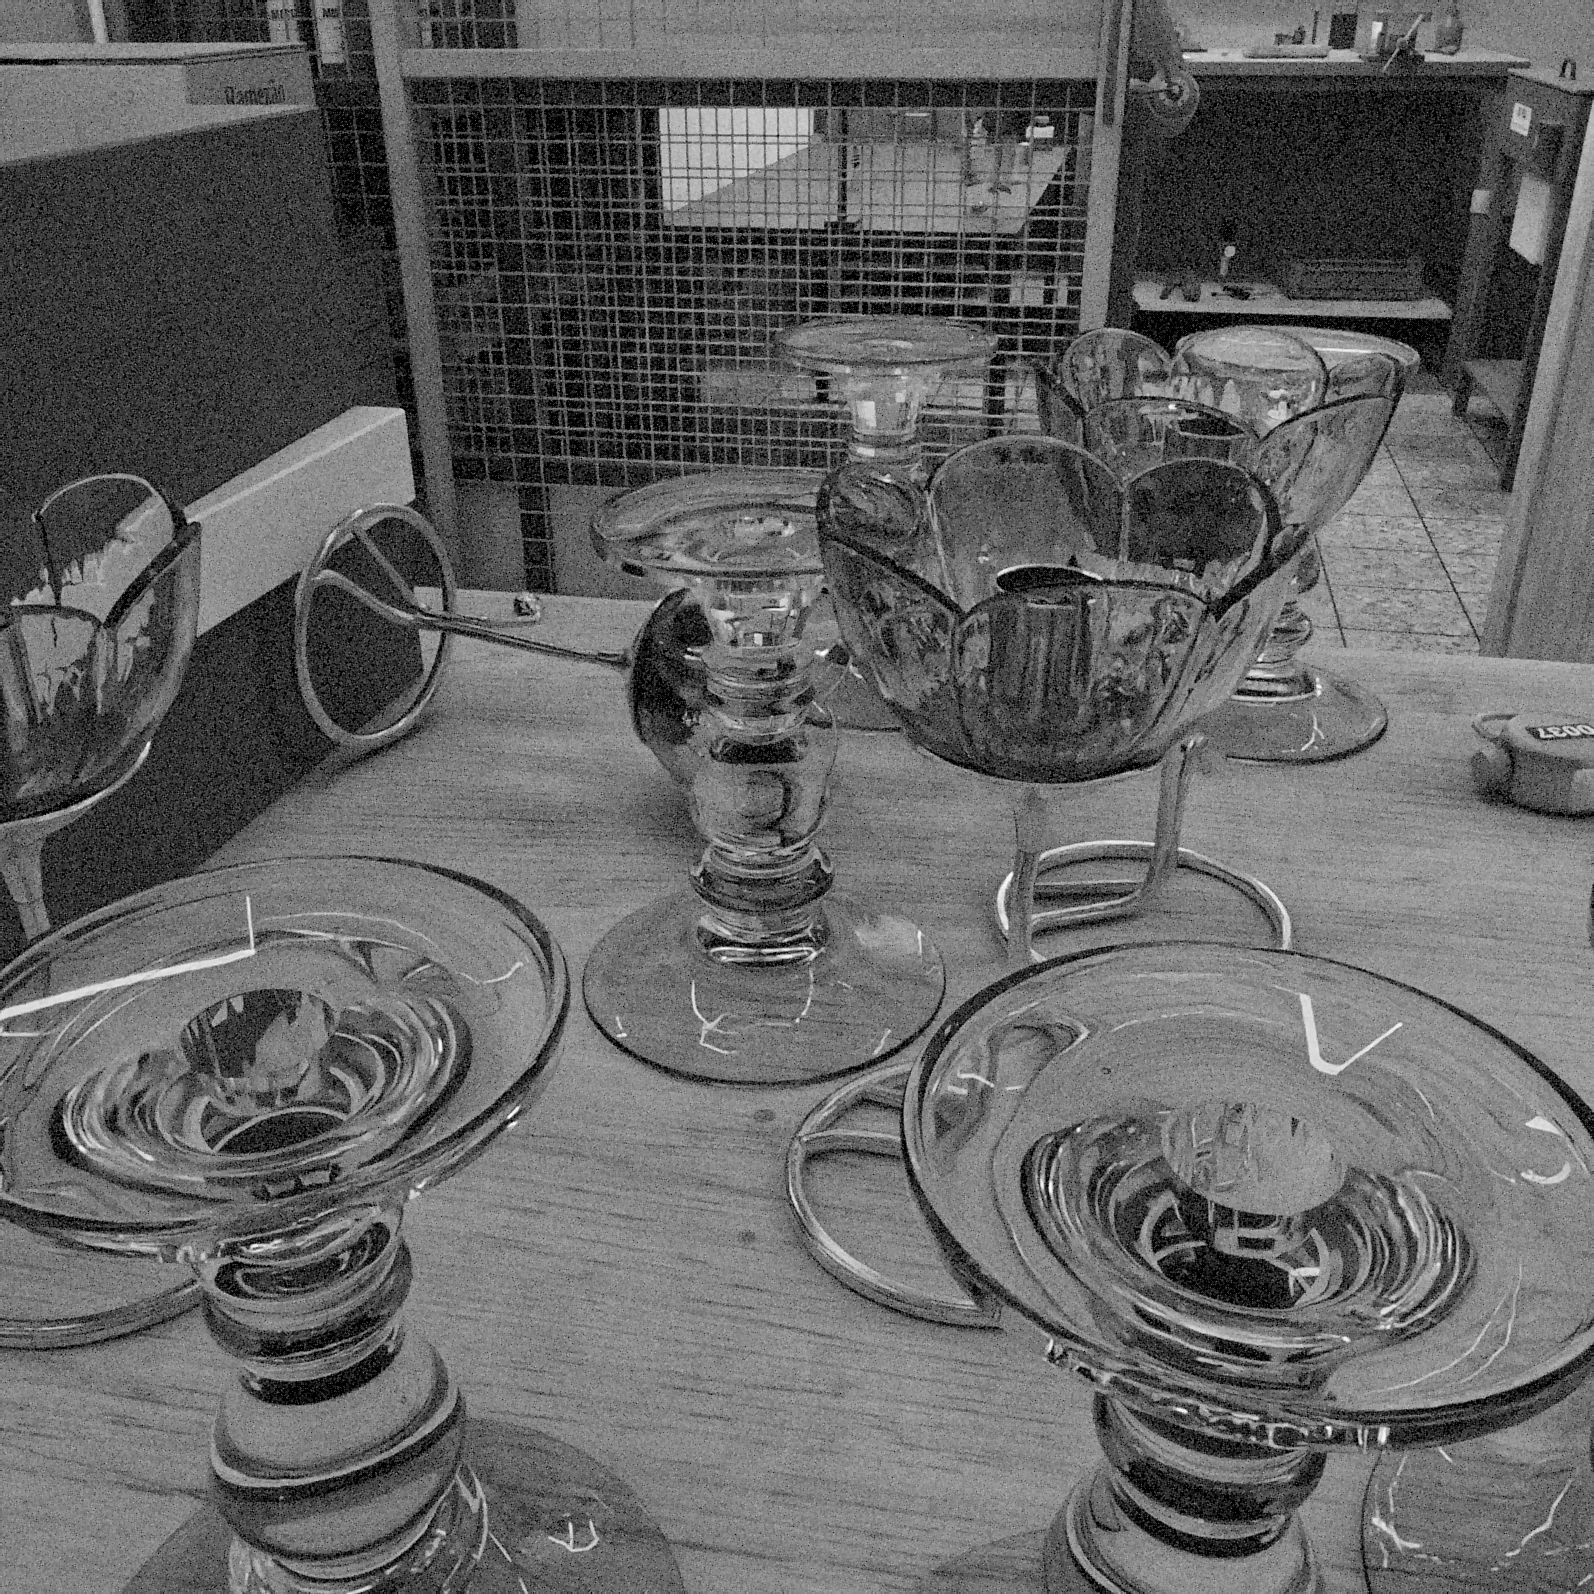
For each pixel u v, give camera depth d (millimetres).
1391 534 3559
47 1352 369
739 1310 378
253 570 575
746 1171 422
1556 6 4920
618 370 2600
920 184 3572
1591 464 1635
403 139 2488
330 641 640
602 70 2380
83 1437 347
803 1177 413
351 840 585
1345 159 5233
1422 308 4793
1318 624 3080
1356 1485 333
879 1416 350
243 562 568
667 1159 427
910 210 3192
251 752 593
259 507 574
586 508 2855
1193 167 5338
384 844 582
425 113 2722
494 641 623
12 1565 320
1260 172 5303
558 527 2883
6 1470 340
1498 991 492
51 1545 324
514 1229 403
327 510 619
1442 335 5405
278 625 602
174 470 539
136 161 505
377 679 681
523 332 2703
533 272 2690
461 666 731
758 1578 315
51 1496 334
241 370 578
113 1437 347
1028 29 2377
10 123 646
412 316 2617
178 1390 359
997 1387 357
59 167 467
